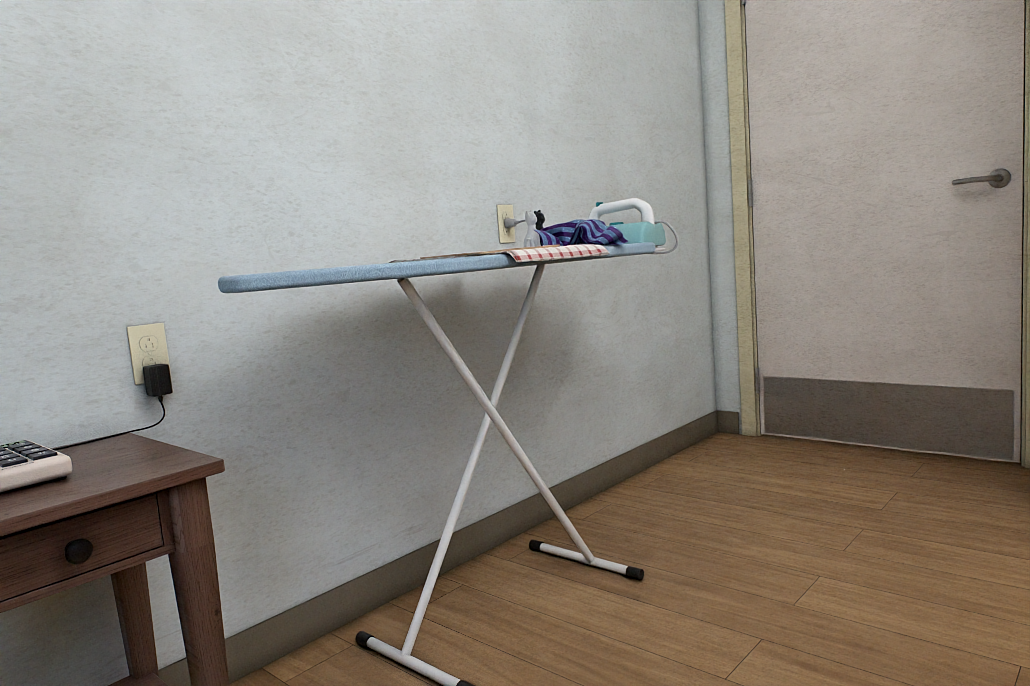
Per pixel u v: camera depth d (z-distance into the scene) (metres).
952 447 2.646
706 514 2.304
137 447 1.232
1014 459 2.523
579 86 2.444
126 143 1.385
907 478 2.483
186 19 1.464
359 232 1.791
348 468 1.785
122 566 1.038
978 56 2.423
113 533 1.026
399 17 1.867
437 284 1.988
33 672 1.292
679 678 1.454
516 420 2.247
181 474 1.058
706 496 2.464
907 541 1.994
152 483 1.027
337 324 1.750
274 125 1.614
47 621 1.306
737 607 1.713
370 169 1.811
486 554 2.131
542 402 2.340
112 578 1.331
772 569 1.892
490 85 2.124
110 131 1.364
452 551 2.048
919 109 2.560
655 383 2.862
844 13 2.676
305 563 1.701
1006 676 1.378
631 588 1.849
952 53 2.471
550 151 2.338
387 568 1.876
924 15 2.509
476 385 1.629
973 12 2.415
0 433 1.246
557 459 2.406
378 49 1.820
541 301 2.323
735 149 3.015
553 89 2.342
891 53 2.593
